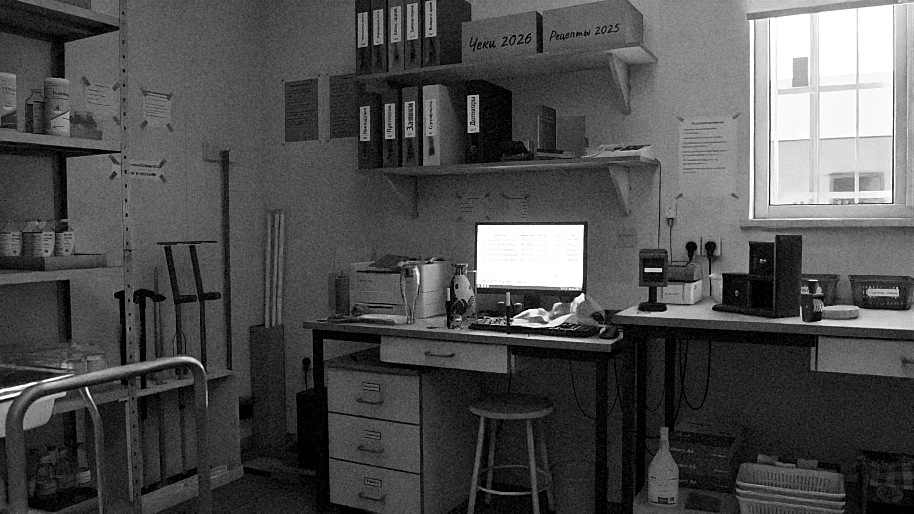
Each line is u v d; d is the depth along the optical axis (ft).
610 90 9.127
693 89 8.648
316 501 9.113
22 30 8.213
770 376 8.391
